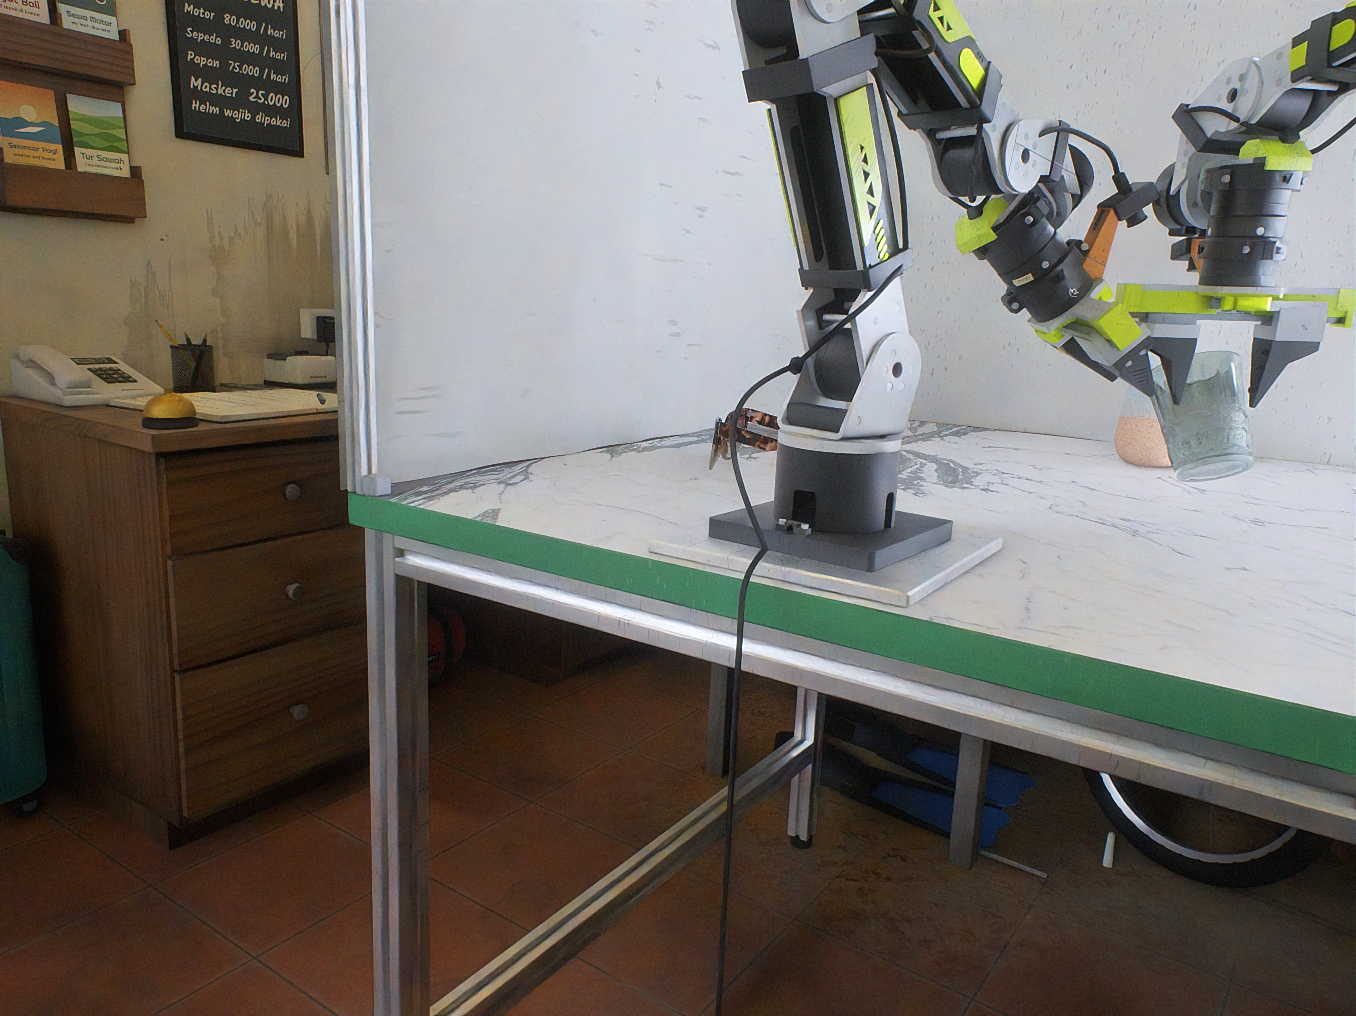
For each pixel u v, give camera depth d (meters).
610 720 2.392
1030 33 1.489
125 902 1.643
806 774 1.839
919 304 1.642
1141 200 0.831
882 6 0.728
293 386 2.240
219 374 2.270
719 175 1.384
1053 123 0.805
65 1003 1.419
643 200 1.240
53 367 1.833
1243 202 0.824
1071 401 1.538
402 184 0.931
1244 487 1.158
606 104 1.160
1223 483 1.179
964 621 0.627
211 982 1.467
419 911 1.024
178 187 2.133
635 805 2.005
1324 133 1.316
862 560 0.689
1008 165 0.778
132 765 1.821
